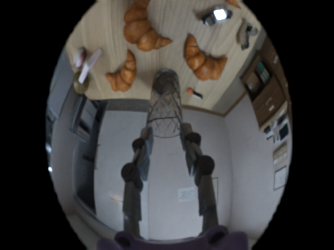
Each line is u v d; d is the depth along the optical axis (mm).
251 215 430
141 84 264
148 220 896
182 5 69
